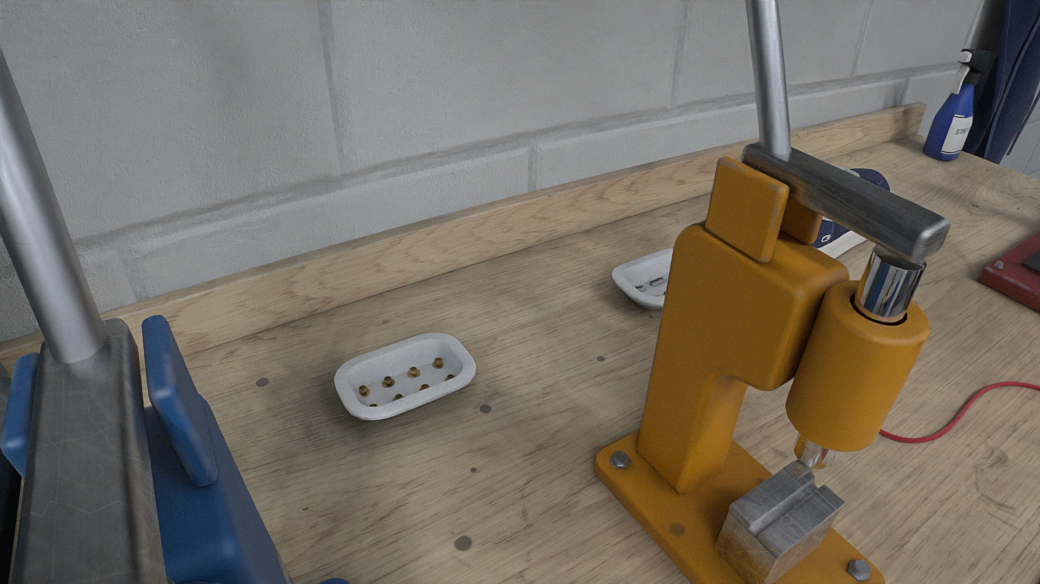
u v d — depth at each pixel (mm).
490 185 637
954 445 443
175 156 452
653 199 750
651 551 375
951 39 1015
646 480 402
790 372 292
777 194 252
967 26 1025
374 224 586
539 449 444
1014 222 774
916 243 213
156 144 439
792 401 283
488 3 529
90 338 144
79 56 381
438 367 508
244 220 511
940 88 1085
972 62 855
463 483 417
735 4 687
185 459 158
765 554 316
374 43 494
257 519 238
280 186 514
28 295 136
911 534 379
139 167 440
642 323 570
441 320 569
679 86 708
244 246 523
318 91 489
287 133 493
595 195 692
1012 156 1531
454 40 531
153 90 418
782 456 438
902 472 423
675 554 360
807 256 281
